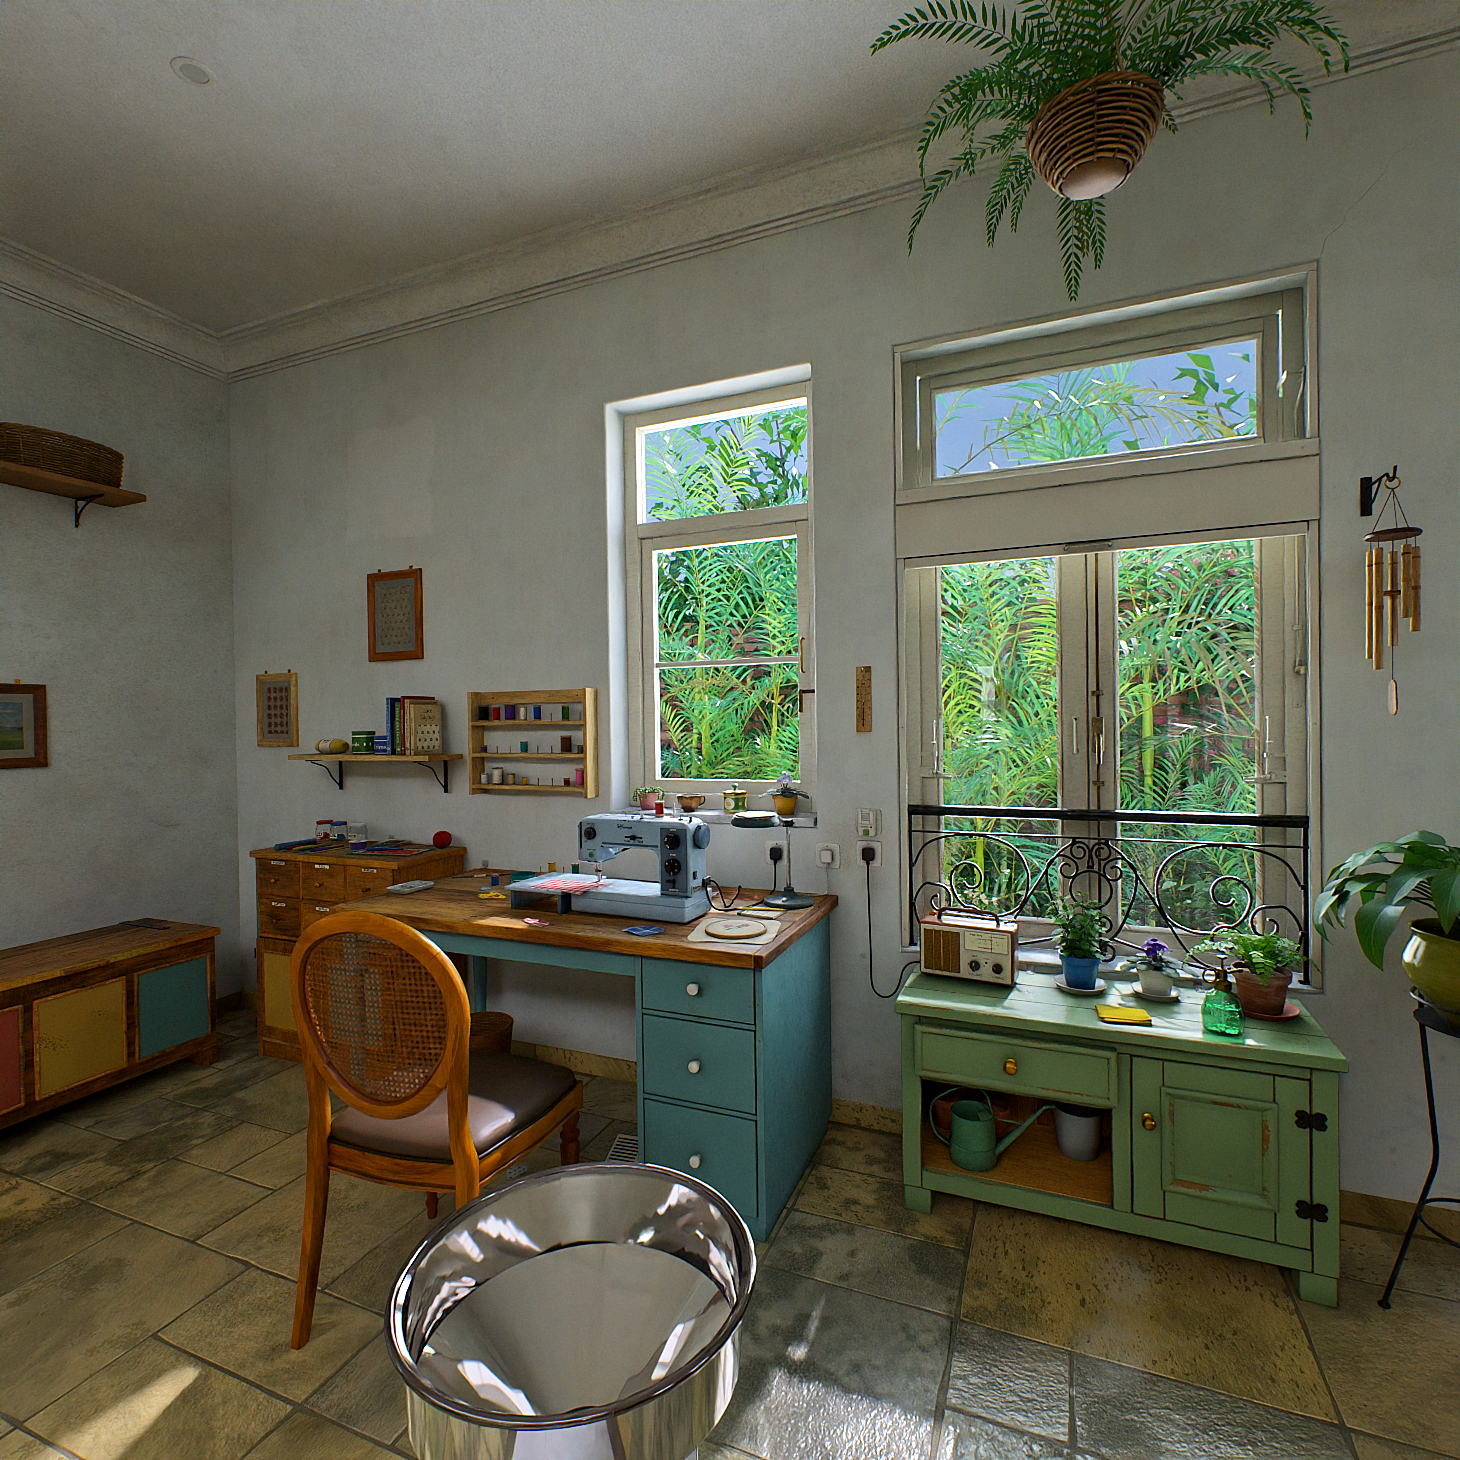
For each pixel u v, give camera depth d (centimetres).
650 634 300.6
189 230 277.4
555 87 217.3
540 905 246.5
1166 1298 177.5
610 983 292.2
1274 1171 176.8
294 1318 167.5
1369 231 199.8
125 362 329.3
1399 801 199.1
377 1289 183.9
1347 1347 163.1
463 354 315.0
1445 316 194.1
